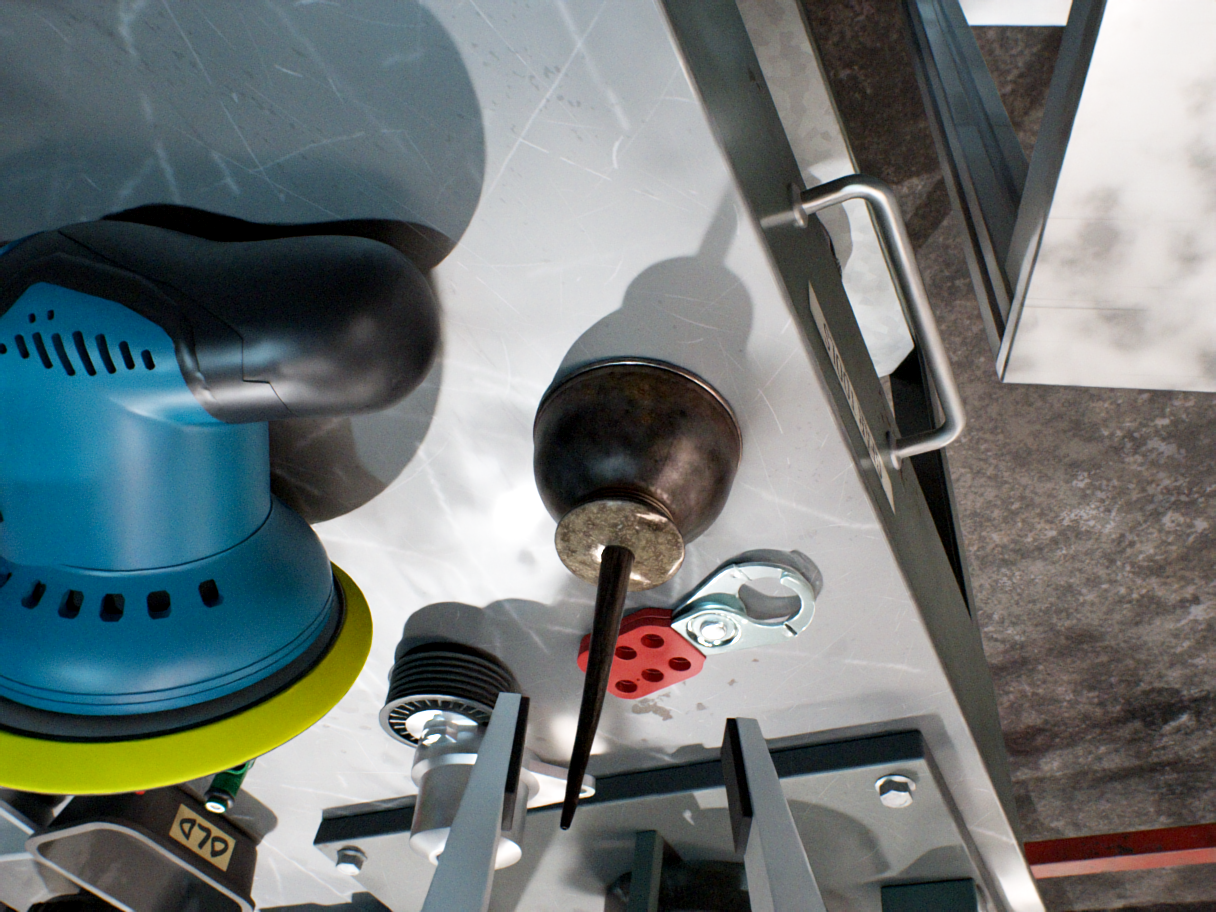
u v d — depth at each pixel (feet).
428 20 0.892
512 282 1.063
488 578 1.389
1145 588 5.306
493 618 1.446
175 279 0.901
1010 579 5.385
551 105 0.930
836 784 1.528
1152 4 1.329
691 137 0.934
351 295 0.890
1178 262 1.565
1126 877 7.237
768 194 1.335
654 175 0.963
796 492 1.212
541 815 1.701
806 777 1.526
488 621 1.452
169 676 0.978
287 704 1.044
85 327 0.878
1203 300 1.602
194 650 0.989
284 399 0.903
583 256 1.032
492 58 0.907
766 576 1.292
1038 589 5.409
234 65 0.942
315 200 1.027
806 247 1.522
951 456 4.879
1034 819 6.887
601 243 1.019
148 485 0.950
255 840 2.014
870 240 3.340
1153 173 1.477
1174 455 4.711
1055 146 1.511
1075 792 6.616
